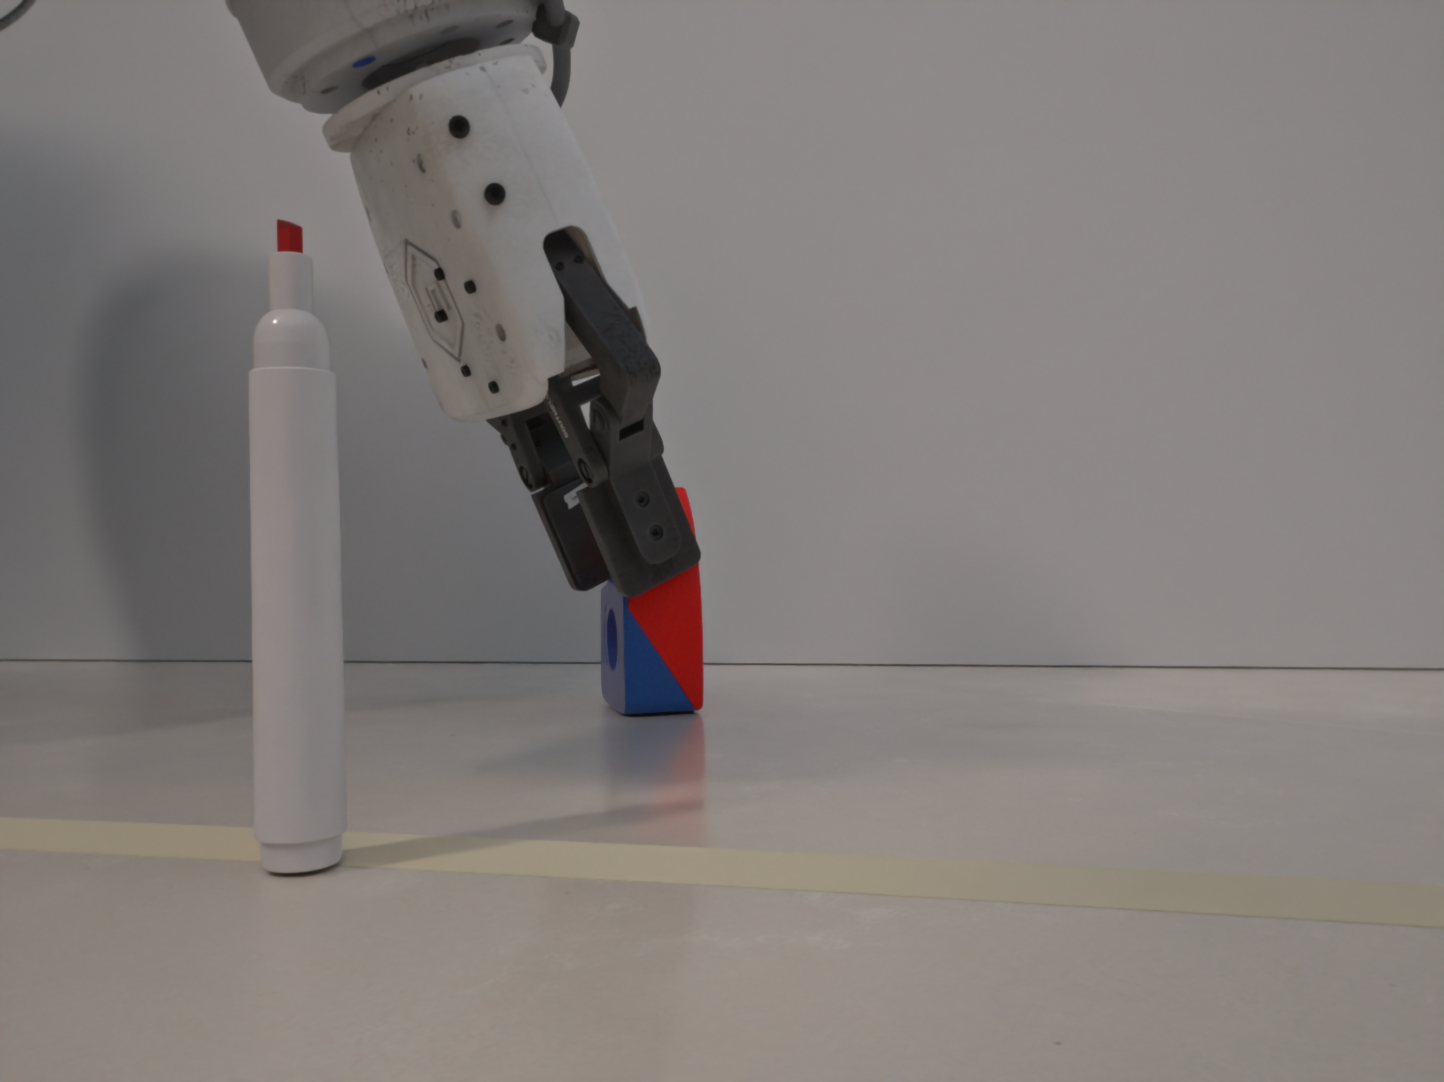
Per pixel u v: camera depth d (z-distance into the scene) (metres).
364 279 0.634
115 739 0.390
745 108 0.585
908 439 0.568
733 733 0.377
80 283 0.675
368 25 0.347
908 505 0.568
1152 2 0.541
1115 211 0.545
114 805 0.288
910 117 0.566
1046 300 0.552
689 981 0.165
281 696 0.220
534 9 0.399
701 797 0.284
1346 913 0.190
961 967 0.169
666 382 0.595
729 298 0.588
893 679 0.514
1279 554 0.530
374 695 0.492
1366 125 0.521
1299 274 0.527
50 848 0.247
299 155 0.643
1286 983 0.161
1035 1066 0.137
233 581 0.654
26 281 0.684
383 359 0.632
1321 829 0.244
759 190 0.584
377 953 0.179
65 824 0.269
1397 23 0.518
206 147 0.656
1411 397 0.517
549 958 0.176
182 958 0.179
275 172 0.646
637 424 0.386
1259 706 0.417
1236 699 0.435
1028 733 0.368
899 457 0.569
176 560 0.662
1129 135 0.543
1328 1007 0.153
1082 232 0.548
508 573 0.616
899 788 0.290
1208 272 0.536
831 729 0.382
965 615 0.562
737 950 0.178
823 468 0.577
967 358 0.561
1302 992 0.158
